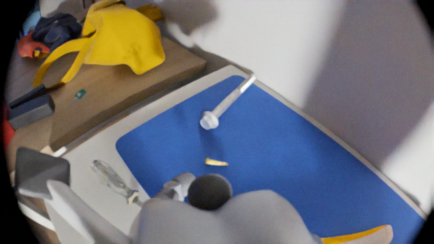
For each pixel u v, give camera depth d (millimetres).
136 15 318
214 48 406
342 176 237
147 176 207
